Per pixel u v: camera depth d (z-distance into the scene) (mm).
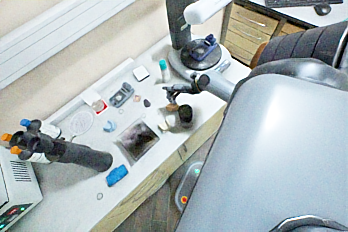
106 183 693
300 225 82
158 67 941
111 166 723
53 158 466
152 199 1376
